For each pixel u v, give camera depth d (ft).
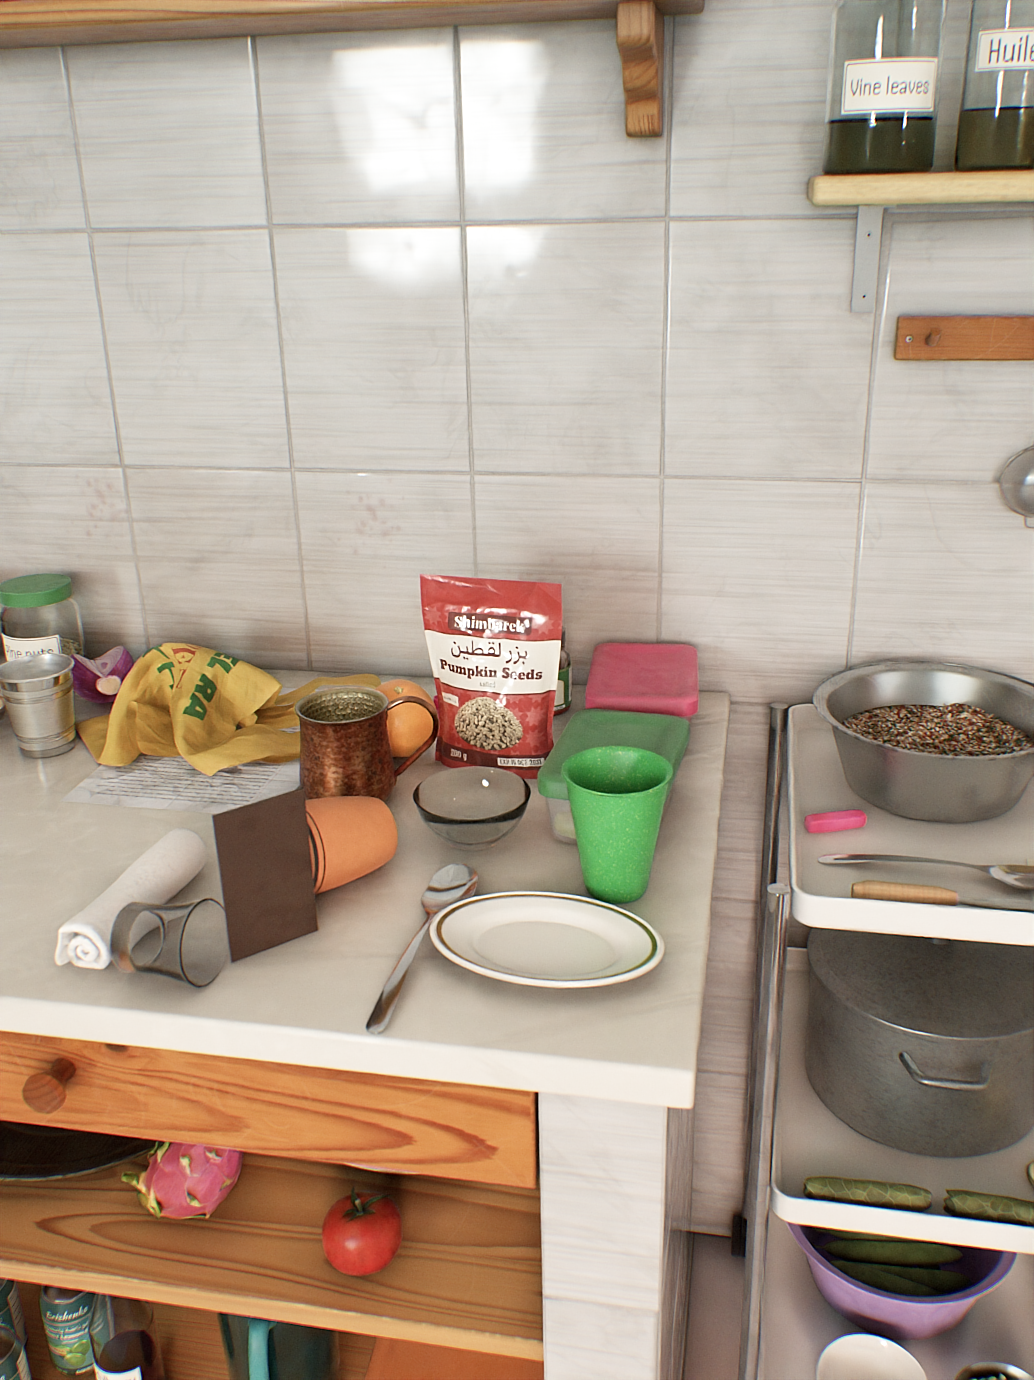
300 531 4.573
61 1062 3.121
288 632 4.738
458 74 3.896
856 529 4.177
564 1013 2.770
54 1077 3.044
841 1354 4.197
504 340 4.171
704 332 4.036
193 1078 3.078
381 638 4.671
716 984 4.953
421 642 4.645
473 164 3.982
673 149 3.852
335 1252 3.396
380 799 3.673
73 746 4.148
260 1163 3.860
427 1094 2.952
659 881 3.279
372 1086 2.975
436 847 3.475
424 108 3.948
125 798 3.799
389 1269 3.471
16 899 3.273
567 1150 2.925
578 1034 2.700
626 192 3.925
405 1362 4.218
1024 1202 3.527
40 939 3.095
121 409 4.530
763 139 3.793
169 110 4.103
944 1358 4.299
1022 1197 3.654
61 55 4.106
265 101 4.034
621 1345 3.125
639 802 3.025
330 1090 3.006
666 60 3.765
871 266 3.851
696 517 4.268
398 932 3.085
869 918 3.182
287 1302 3.378
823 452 4.104
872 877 3.422
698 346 4.056
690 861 3.371
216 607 4.757
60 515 4.740
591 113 3.860
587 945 2.984
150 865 3.166
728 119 3.791
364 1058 2.727
